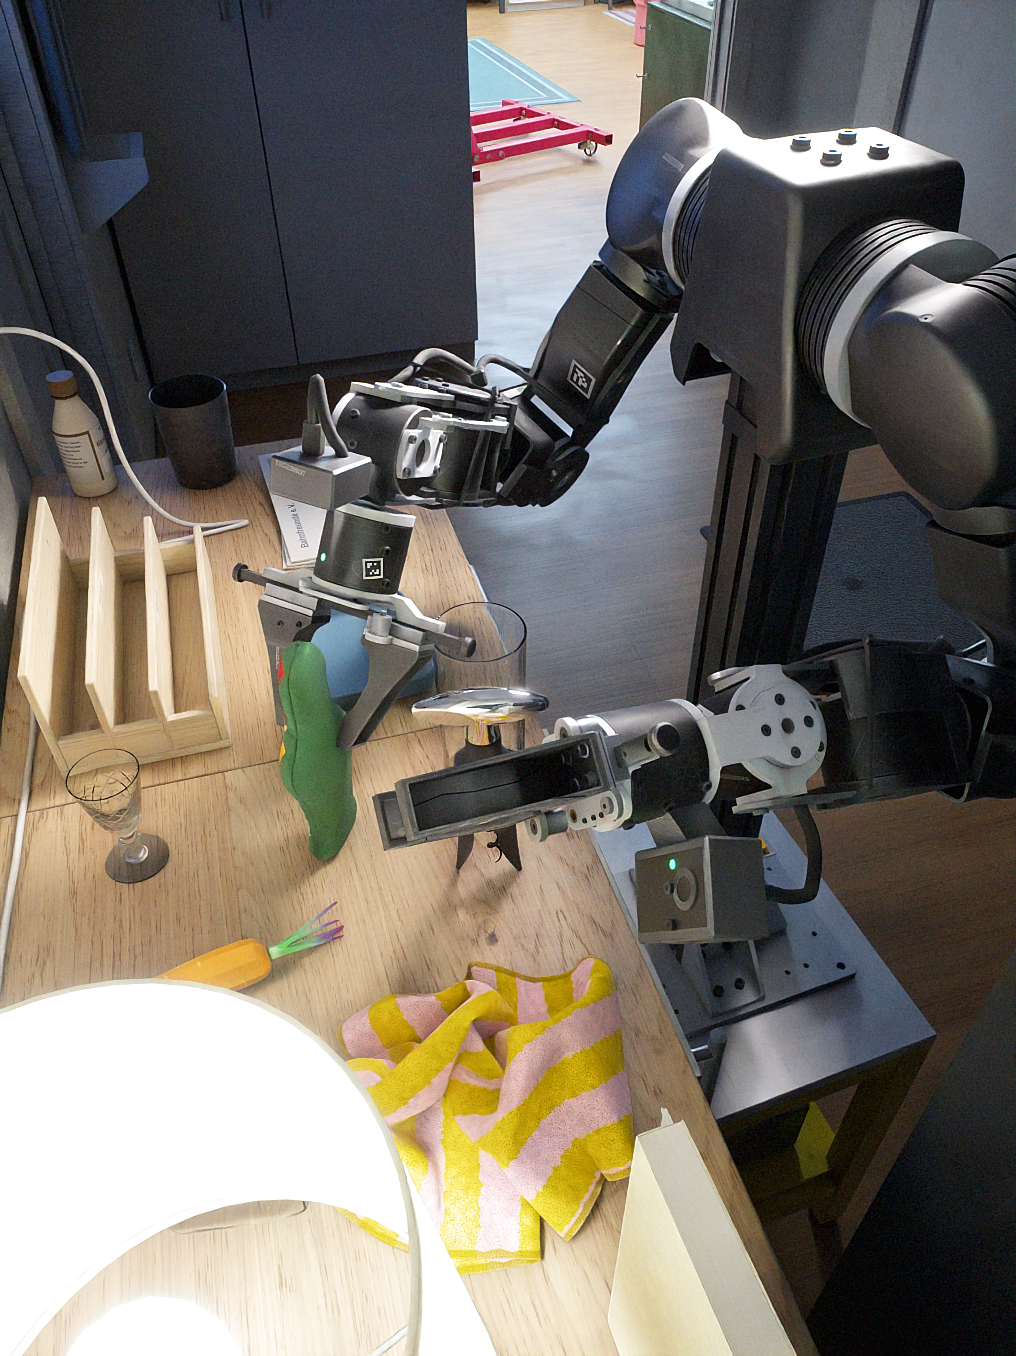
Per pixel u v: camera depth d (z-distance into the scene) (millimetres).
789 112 3479
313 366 3122
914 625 2194
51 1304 389
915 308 473
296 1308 516
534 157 4902
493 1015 587
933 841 1762
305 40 2518
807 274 546
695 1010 1004
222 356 2966
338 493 566
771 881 1118
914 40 2813
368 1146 323
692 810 488
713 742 477
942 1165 580
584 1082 565
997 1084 512
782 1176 1206
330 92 2605
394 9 2527
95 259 2261
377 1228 540
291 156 2676
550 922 685
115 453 2211
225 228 2746
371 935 681
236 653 902
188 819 759
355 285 2938
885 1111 1085
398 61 2602
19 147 1803
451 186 2834
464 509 2582
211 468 1093
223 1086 331
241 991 651
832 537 2448
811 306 547
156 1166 374
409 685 842
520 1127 547
